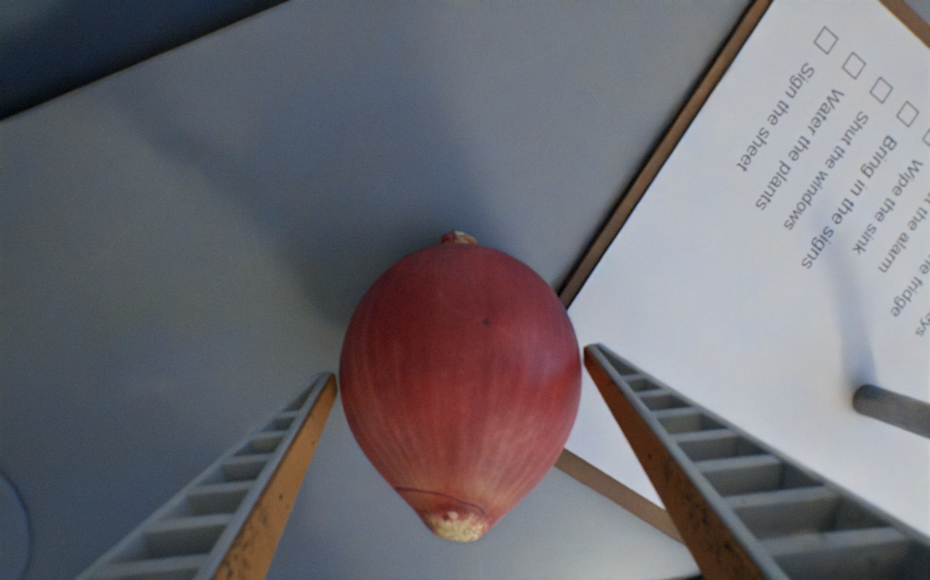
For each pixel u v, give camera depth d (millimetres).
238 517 74
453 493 104
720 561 64
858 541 58
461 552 185
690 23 174
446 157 168
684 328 181
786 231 182
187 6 200
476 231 172
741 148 176
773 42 174
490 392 103
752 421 189
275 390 169
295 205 163
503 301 112
